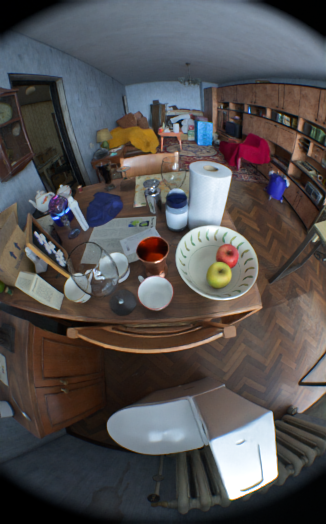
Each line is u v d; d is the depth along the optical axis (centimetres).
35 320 75.3
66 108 81.3
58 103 70.5
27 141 46.2
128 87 281.5
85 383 55.4
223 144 257.5
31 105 94.6
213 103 276.4
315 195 111.0
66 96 67.9
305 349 68.5
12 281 40.9
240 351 86.8
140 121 240.6
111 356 93.2
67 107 81.2
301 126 74.9
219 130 346.6
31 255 42.7
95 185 83.5
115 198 66.5
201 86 265.6
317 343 65.6
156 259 46.9
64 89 56.7
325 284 97.6
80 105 103.2
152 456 28.1
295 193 151.6
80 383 51.2
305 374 52.2
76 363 56.0
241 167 248.5
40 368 31.2
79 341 65.8
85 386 54.0
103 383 74.1
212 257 46.9
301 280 108.9
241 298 39.3
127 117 225.1
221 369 81.5
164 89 301.9
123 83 236.9
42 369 31.7
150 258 45.9
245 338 92.0
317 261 116.6
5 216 38.1
